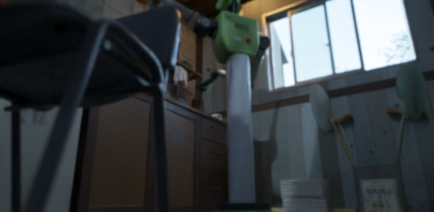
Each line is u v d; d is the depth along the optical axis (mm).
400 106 1902
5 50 567
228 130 1671
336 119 2060
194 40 3086
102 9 2066
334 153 2057
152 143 1652
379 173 1569
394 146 1867
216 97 2765
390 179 1535
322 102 1653
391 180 1531
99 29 510
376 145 1925
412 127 1838
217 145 2266
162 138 703
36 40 546
